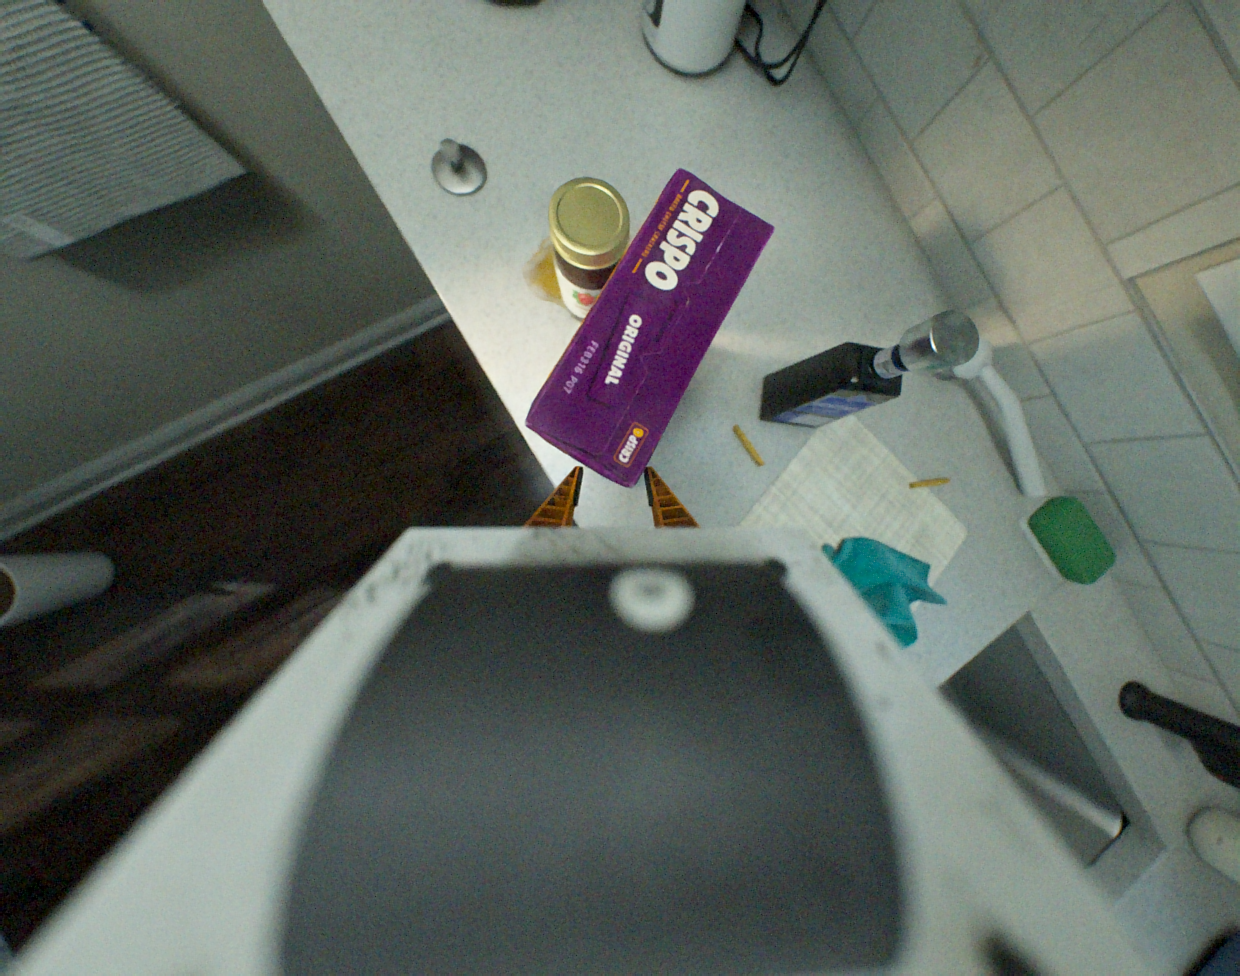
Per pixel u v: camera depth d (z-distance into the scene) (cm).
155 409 92.0
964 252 37.6
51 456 87.8
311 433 113.4
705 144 38.0
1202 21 21.4
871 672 5.4
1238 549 31.5
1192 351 28.6
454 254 33.8
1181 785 40.9
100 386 78.8
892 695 5.1
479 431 120.3
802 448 37.1
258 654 107.7
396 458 116.3
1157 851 40.5
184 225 61.6
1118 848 42.0
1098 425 35.4
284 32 33.0
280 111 55.4
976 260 37.0
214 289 73.6
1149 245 27.2
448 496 117.7
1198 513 32.5
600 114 36.6
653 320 13.8
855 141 40.5
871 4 33.8
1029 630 41.2
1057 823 46.2
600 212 23.5
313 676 5.0
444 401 119.4
